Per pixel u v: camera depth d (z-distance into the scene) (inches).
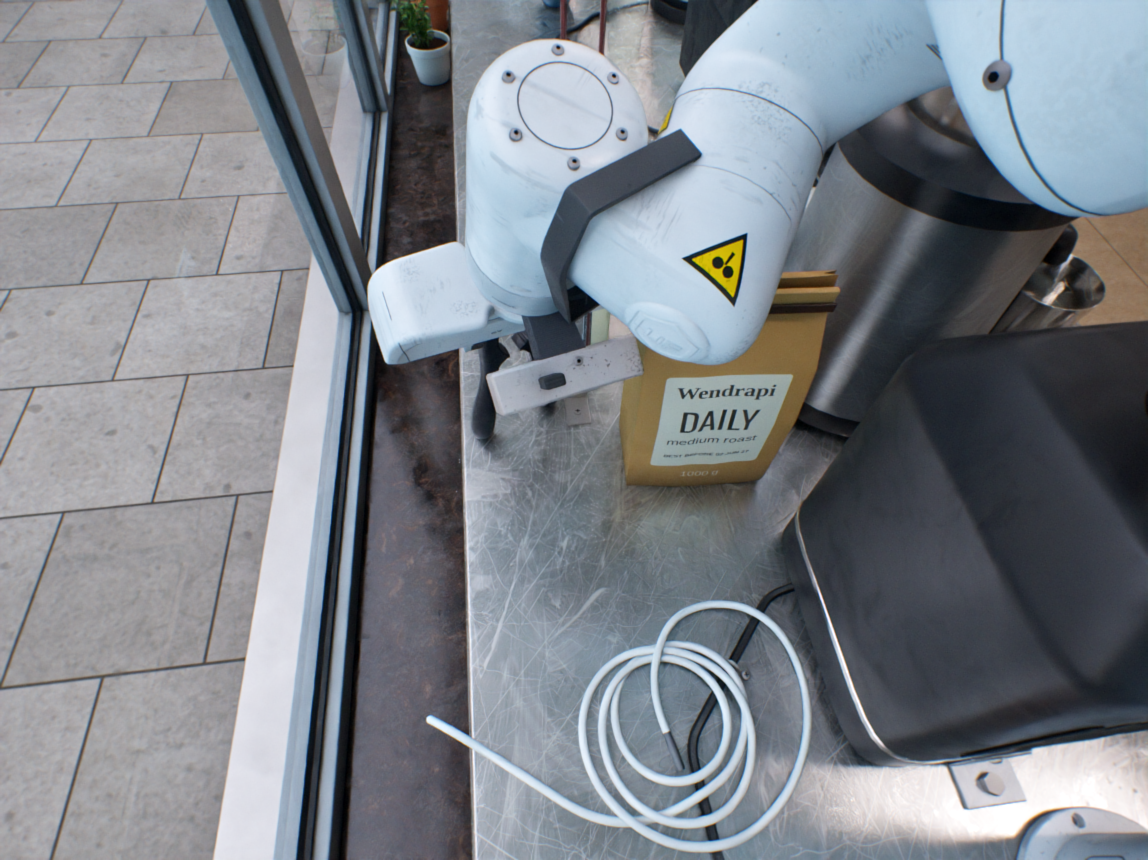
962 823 16.89
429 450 45.71
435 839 32.49
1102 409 10.74
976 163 15.35
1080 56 4.73
